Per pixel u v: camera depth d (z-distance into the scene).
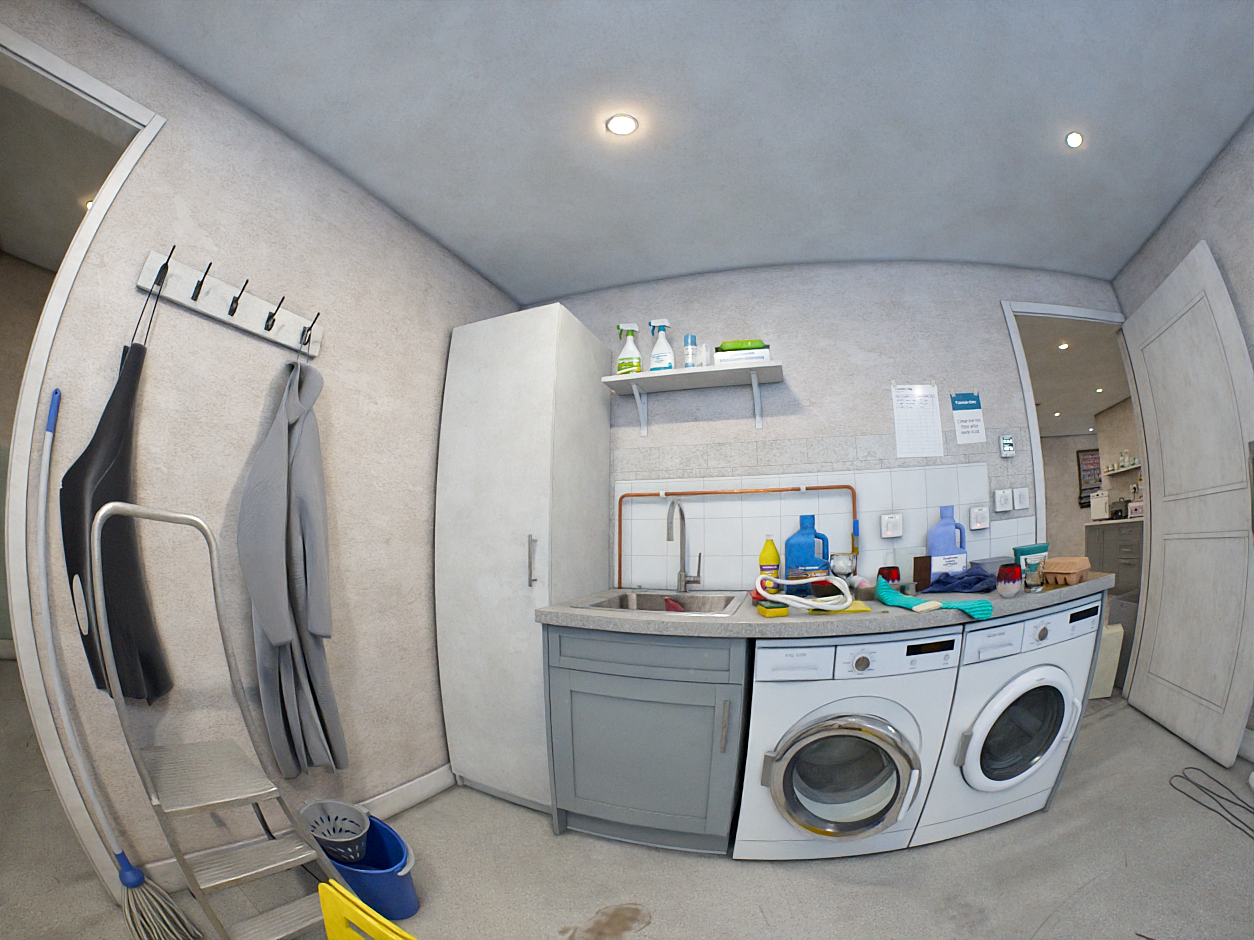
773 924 0.604
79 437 0.346
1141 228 0.689
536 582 1.418
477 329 1.681
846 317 1.722
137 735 0.318
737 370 1.663
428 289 1.613
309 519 0.953
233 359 0.830
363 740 1.088
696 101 0.982
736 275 1.916
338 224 1.137
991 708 0.795
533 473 1.485
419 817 1.100
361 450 1.307
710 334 1.912
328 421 1.177
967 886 0.453
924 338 1.591
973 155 0.907
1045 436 4.988
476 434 1.592
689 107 1.009
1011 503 1.337
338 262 1.168
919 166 1.063
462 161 1.192
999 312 1.466
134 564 0.455
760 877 0.855
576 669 1.251
